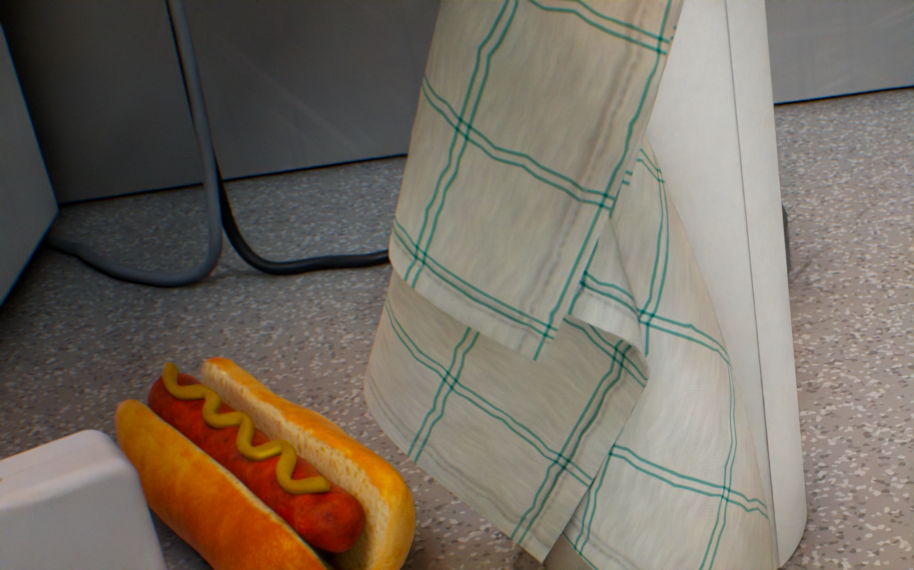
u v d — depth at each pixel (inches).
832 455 22.93
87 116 33.83
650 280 15.01
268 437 21.82
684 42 16.50
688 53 16.58
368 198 33.49
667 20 13.22
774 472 19.82
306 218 32.79
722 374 15.92
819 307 27.17
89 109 33.77
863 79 36.44
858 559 20.63
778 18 35.40
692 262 15.50
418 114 13.80
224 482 20.21
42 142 33.93
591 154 13.44
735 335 18.46
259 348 27.57
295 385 26.22
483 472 16.35
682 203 17.29
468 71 13.20
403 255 14.40
